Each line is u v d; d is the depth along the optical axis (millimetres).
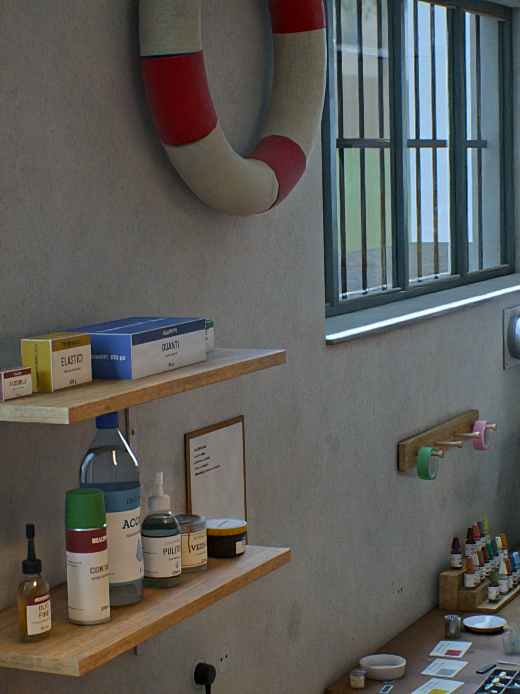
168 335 2192
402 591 3509
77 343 2051
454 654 3321
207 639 2685
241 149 2754
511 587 3756
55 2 2227
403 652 3348
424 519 3624
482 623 3528
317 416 3072
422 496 3608
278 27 2786
